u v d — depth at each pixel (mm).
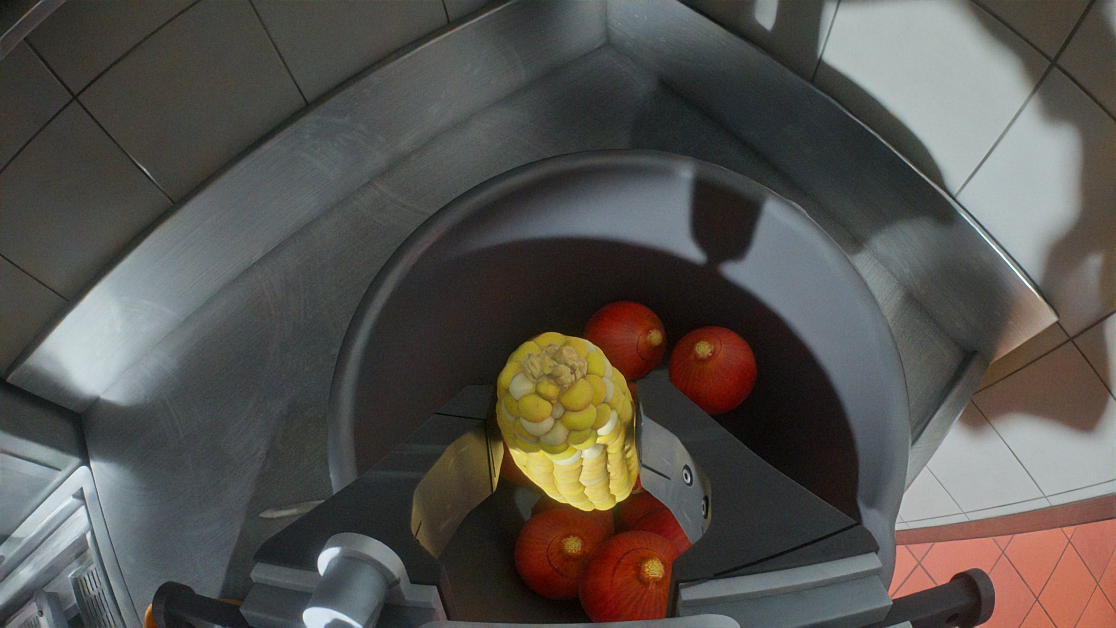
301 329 584
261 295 612
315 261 626
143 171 451
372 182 673
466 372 427
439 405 394
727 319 420
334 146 595
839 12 407
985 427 519
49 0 117
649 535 294
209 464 517
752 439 433
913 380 486
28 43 266
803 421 350
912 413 470
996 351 440
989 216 386
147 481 510
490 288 400
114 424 548
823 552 81
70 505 484
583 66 738
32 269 404
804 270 320
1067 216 301
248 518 486
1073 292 325
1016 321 397
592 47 749
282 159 556
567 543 318
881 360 266
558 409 116
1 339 410
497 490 474
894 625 68
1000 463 514
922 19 334
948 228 431
